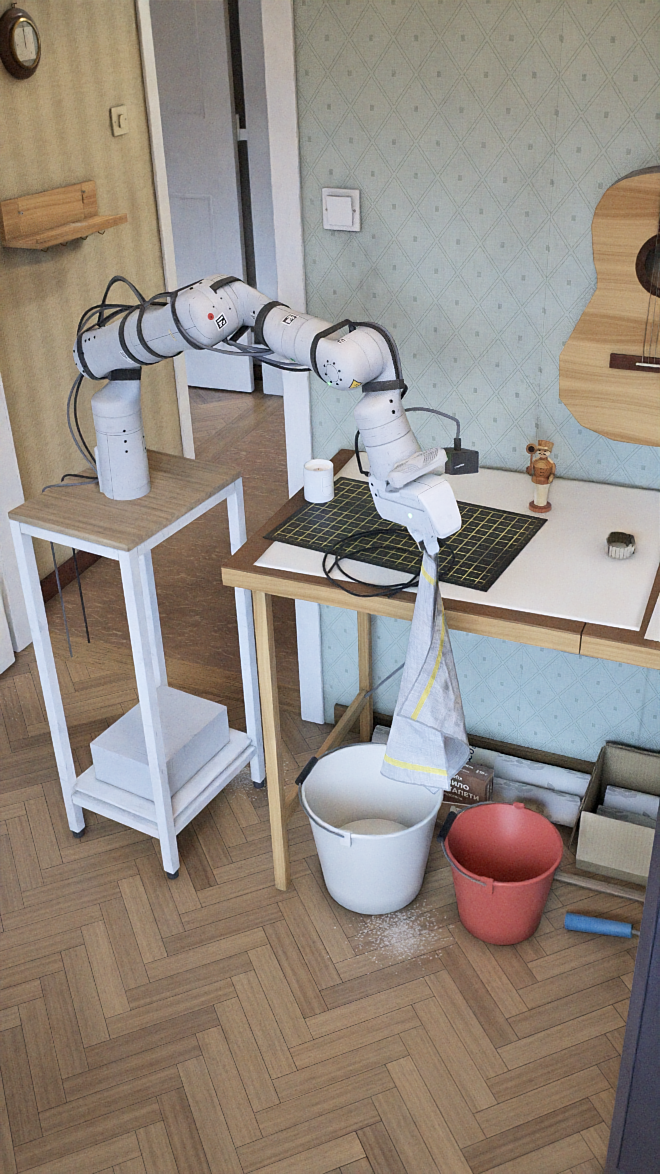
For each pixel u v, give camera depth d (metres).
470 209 2.146
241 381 5.023
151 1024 2.133
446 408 2.365
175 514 2.144
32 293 3.210
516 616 1.845
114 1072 2.045
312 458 2.552
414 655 1.730
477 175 2.111
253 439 4.583
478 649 2.626
